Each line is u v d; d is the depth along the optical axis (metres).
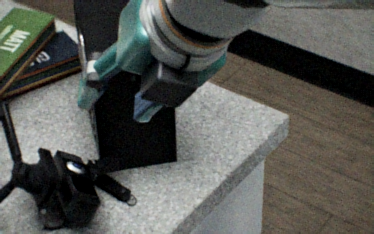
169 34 0.608
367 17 2.433
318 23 2.547
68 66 1.127
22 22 1.134
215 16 0.593
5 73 1.053
